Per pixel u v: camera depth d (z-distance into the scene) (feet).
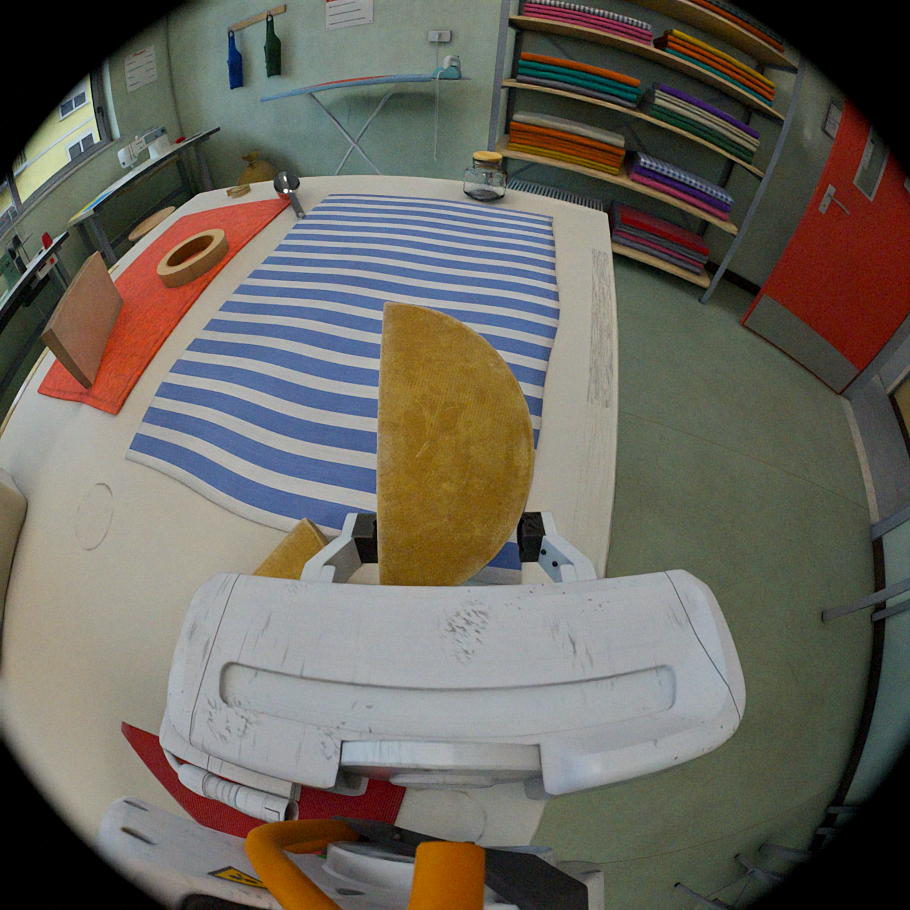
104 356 1.007
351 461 0.853
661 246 5.016
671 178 3.877
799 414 4.348
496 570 0.752
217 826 0.396
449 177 6.140
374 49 3.534
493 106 3.547
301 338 1.037
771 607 2.956
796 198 3.521
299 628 0.353
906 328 2.551
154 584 0.673
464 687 0.306
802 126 2.053
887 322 2.814
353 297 1.131
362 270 1.207
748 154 2.790
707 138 2.948
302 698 0.294
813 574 3.106
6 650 0.394
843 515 3.509
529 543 0.511
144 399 0.924
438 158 5.776
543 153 4.248
